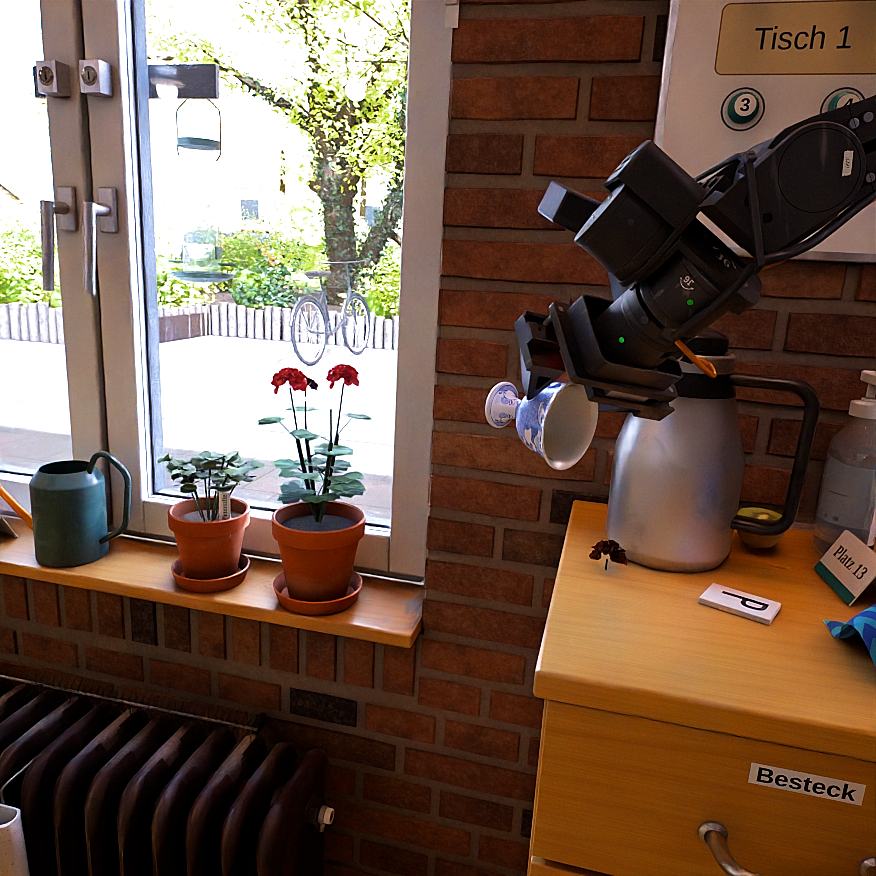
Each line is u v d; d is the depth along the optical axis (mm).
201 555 1060
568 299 887
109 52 1053
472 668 1030
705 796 533
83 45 1083
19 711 1071
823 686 536
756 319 837
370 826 1138
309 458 1038
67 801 955
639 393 540
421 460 1074
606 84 820
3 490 1177
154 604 1149
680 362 695
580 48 818
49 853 1007
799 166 431
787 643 596
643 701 521
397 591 1112
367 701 1091
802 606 664
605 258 478
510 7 830
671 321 483
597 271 867
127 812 929
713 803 533
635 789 546
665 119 801
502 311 907
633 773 543
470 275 906
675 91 793
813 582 717
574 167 848
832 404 835
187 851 906
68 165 1110
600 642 582
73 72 1074
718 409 695
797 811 518
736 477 708
